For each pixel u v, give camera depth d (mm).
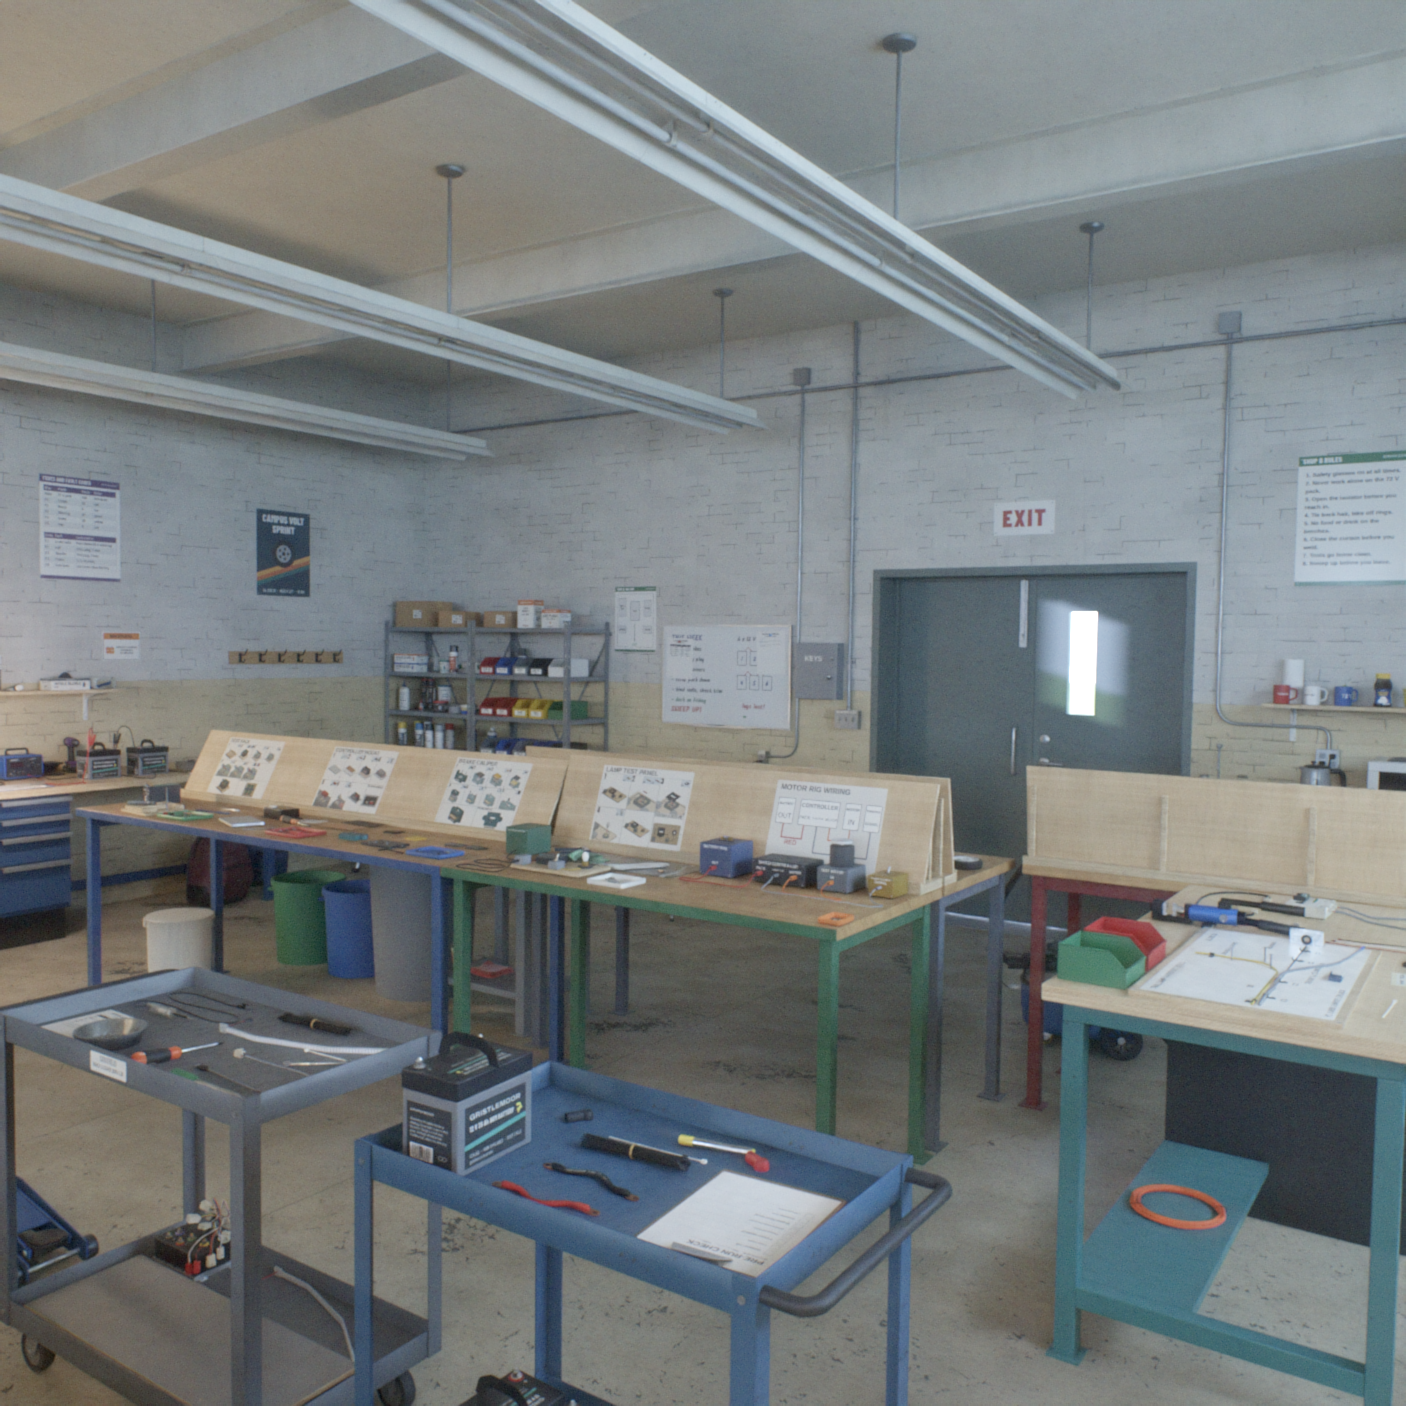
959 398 7314
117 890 7794
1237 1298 3208
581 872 4122
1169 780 4205
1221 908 3479
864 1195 1912
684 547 8463
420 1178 2003
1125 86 4404
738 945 6890
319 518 8972
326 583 9046
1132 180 4639
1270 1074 3623
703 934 7139
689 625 8432
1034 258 6368
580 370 5835
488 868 4257
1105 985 2874
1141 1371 2878
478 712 9322
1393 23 3935
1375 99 4183
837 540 7801
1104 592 7145
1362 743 6182
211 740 6125
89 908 5625
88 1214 3587
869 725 7718
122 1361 2575
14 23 4054
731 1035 5307
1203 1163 3617
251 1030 2808
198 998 3051
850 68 4296
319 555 8984
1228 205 5570
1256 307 6389
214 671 8307
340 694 9192
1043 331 4966
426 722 9591
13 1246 2810
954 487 7350
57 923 6815
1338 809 3922
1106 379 5921
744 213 3617
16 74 4424
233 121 4232
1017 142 4877
